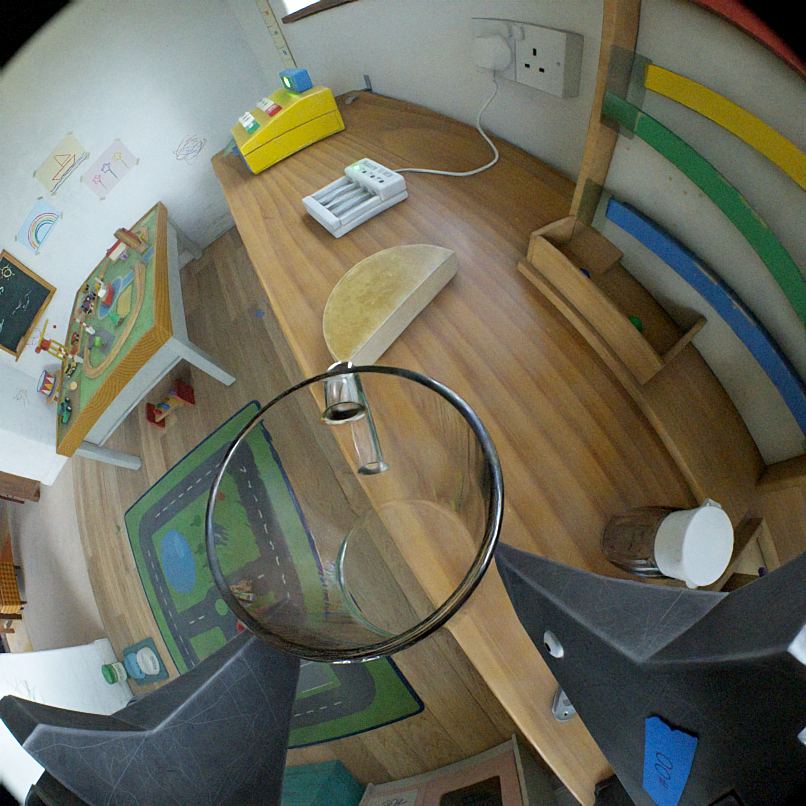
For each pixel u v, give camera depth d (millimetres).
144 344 797
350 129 404
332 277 295
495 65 199
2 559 1535
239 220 369
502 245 272
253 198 382
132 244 929
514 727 709
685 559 97
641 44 56
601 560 188
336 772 685
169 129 853
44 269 872
